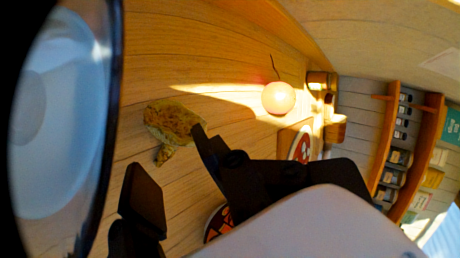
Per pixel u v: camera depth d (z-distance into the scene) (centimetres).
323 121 71.4
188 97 14.7
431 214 59.6
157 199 7.5
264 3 12.9
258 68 23.4
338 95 82.8
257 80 24.0
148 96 10.9
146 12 7.1
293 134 39.9
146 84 10.3
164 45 10.3
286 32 22.6
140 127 11.0
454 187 44.7
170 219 15.5
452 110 32.9
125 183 5.4
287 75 32.8
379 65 35.8
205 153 5.8
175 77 12.6
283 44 28.1
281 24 19.2
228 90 19.4
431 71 20.1
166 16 8.9
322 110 64.6
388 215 80.0
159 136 10.0
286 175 5.1
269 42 23.9
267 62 25.1
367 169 86.3
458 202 40.2
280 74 30.0
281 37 25.4
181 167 16.0
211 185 20.8
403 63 25.4
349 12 13.3
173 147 12.8
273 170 5.6
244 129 24.4
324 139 77.5
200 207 19.6
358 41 23.0
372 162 82.9
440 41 7.6
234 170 5.1
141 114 10.8
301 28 21.1
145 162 12.1
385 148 60.7
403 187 68.7
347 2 11.0
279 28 20.9
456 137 34.7
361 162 87.6
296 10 16.0
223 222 19.0
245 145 25.6
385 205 83.7
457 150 40.5
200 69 14.8
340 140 72.4
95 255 6.7
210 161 5.7
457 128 33.1
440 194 53.5
